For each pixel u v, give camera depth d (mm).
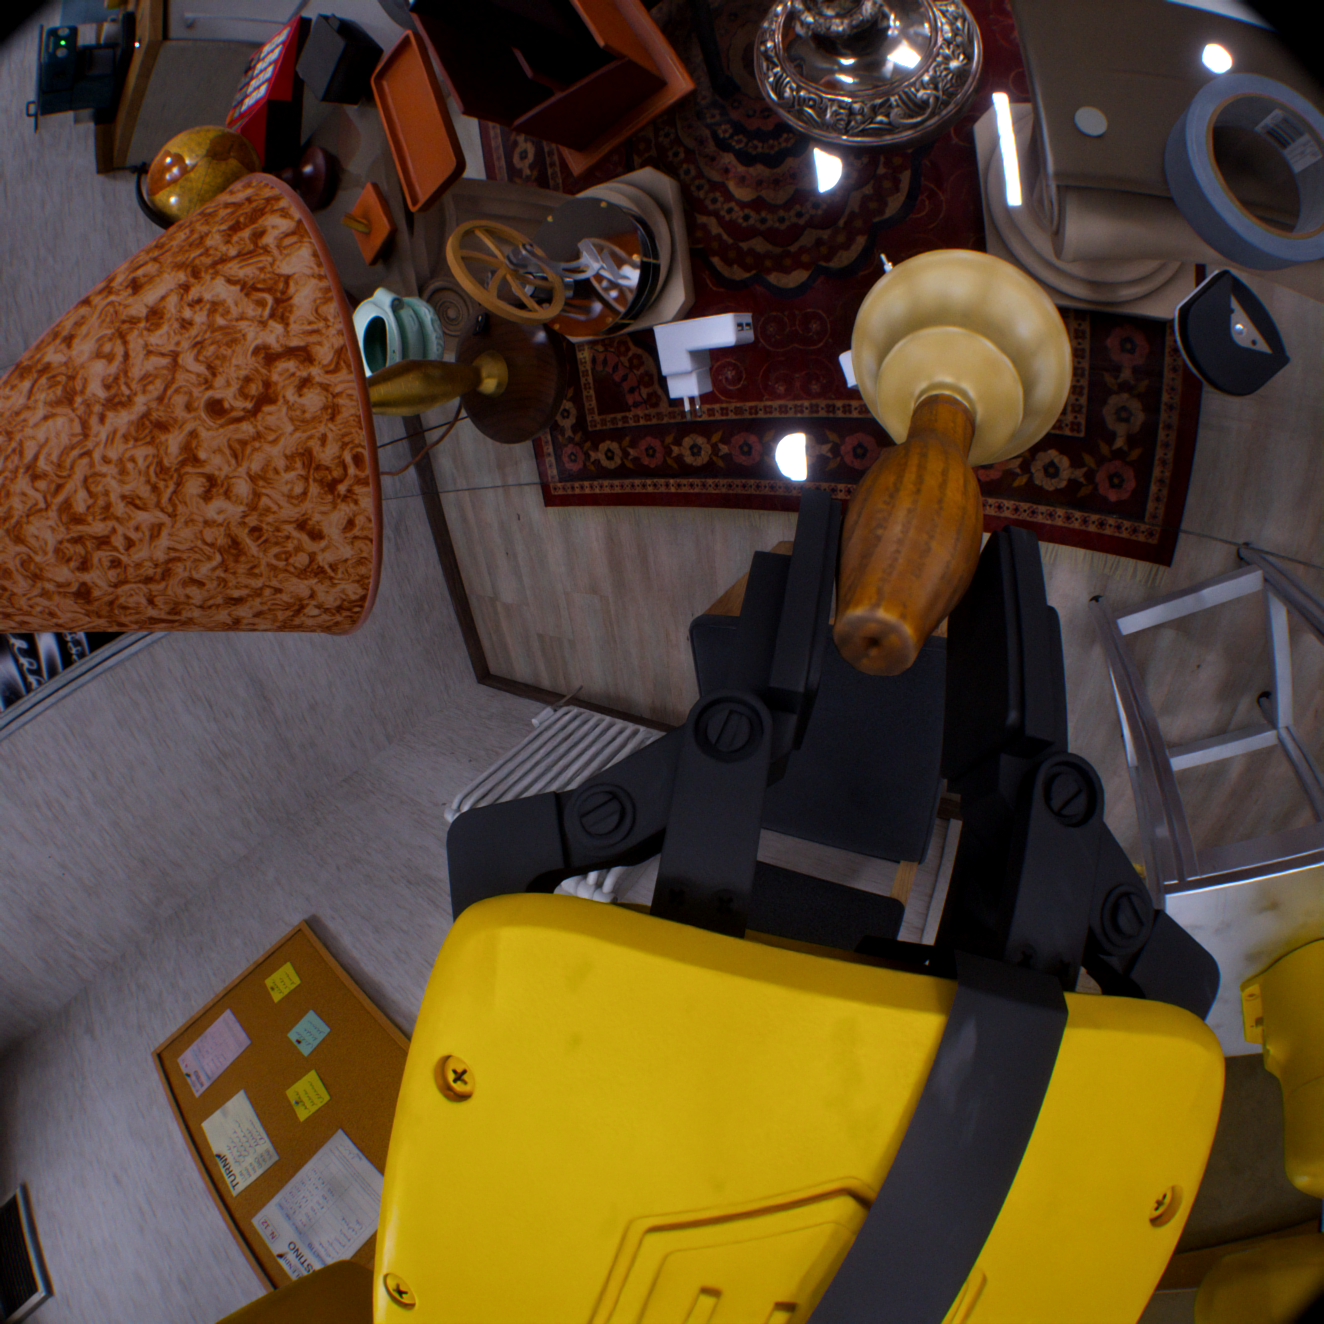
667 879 62
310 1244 493
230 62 414
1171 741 822
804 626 71
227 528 205
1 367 526
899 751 754
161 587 205
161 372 150
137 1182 493
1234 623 639
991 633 72
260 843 1459
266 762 1459
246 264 154
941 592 67
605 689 1850
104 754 996
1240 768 721
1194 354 155
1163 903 336
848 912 799
